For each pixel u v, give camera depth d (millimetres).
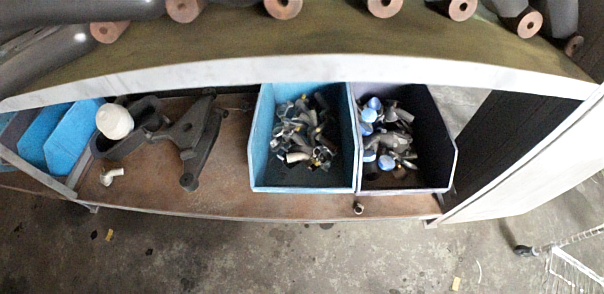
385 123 900
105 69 244
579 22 242
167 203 750
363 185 775
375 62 228
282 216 726
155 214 863
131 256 748
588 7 215
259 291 700
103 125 756
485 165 565
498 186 510
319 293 695
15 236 727
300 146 769
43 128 792
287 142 808
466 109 1207
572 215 764
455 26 275
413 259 747
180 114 1022
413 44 239
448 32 263
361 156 598
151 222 840
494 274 675
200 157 828
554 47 265
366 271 734
